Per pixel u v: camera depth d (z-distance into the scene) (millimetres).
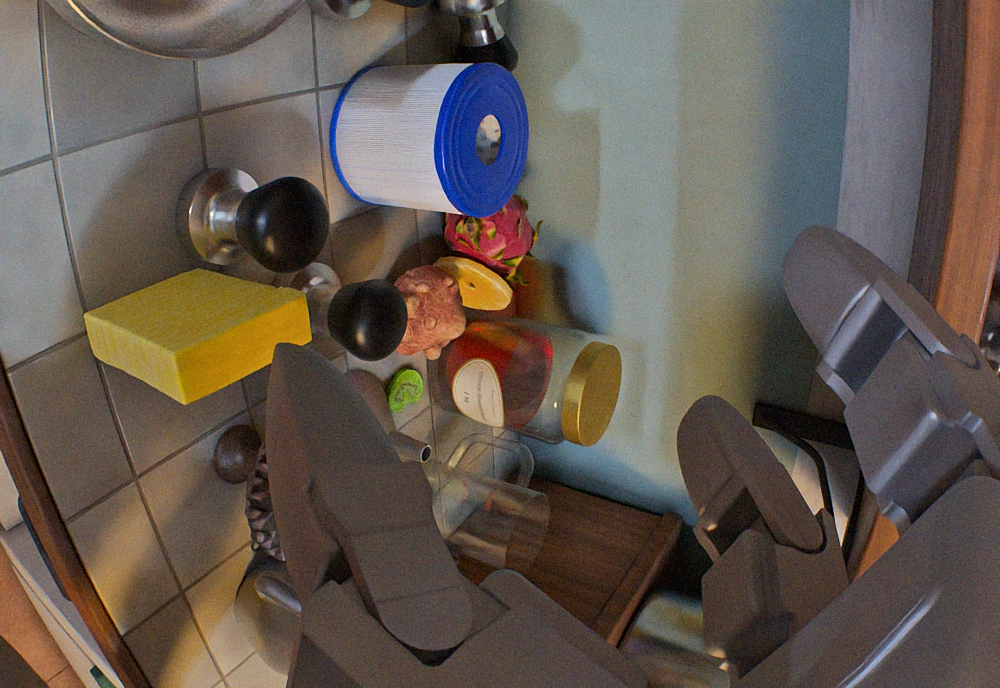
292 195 340
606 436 759
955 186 250
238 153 398
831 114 506
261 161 416
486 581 80
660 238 636
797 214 556
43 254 296
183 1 318
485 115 446
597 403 595
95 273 328
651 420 720
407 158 434
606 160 633
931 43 435
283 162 433
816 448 630
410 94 429
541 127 654
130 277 349
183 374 283
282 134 426
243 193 368
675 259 636
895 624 67
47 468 317
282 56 407
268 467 100
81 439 336
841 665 73
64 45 274
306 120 441
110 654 380
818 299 141
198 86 358
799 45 496
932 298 282
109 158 319
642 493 763
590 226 670
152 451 384
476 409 614
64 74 279
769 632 132
